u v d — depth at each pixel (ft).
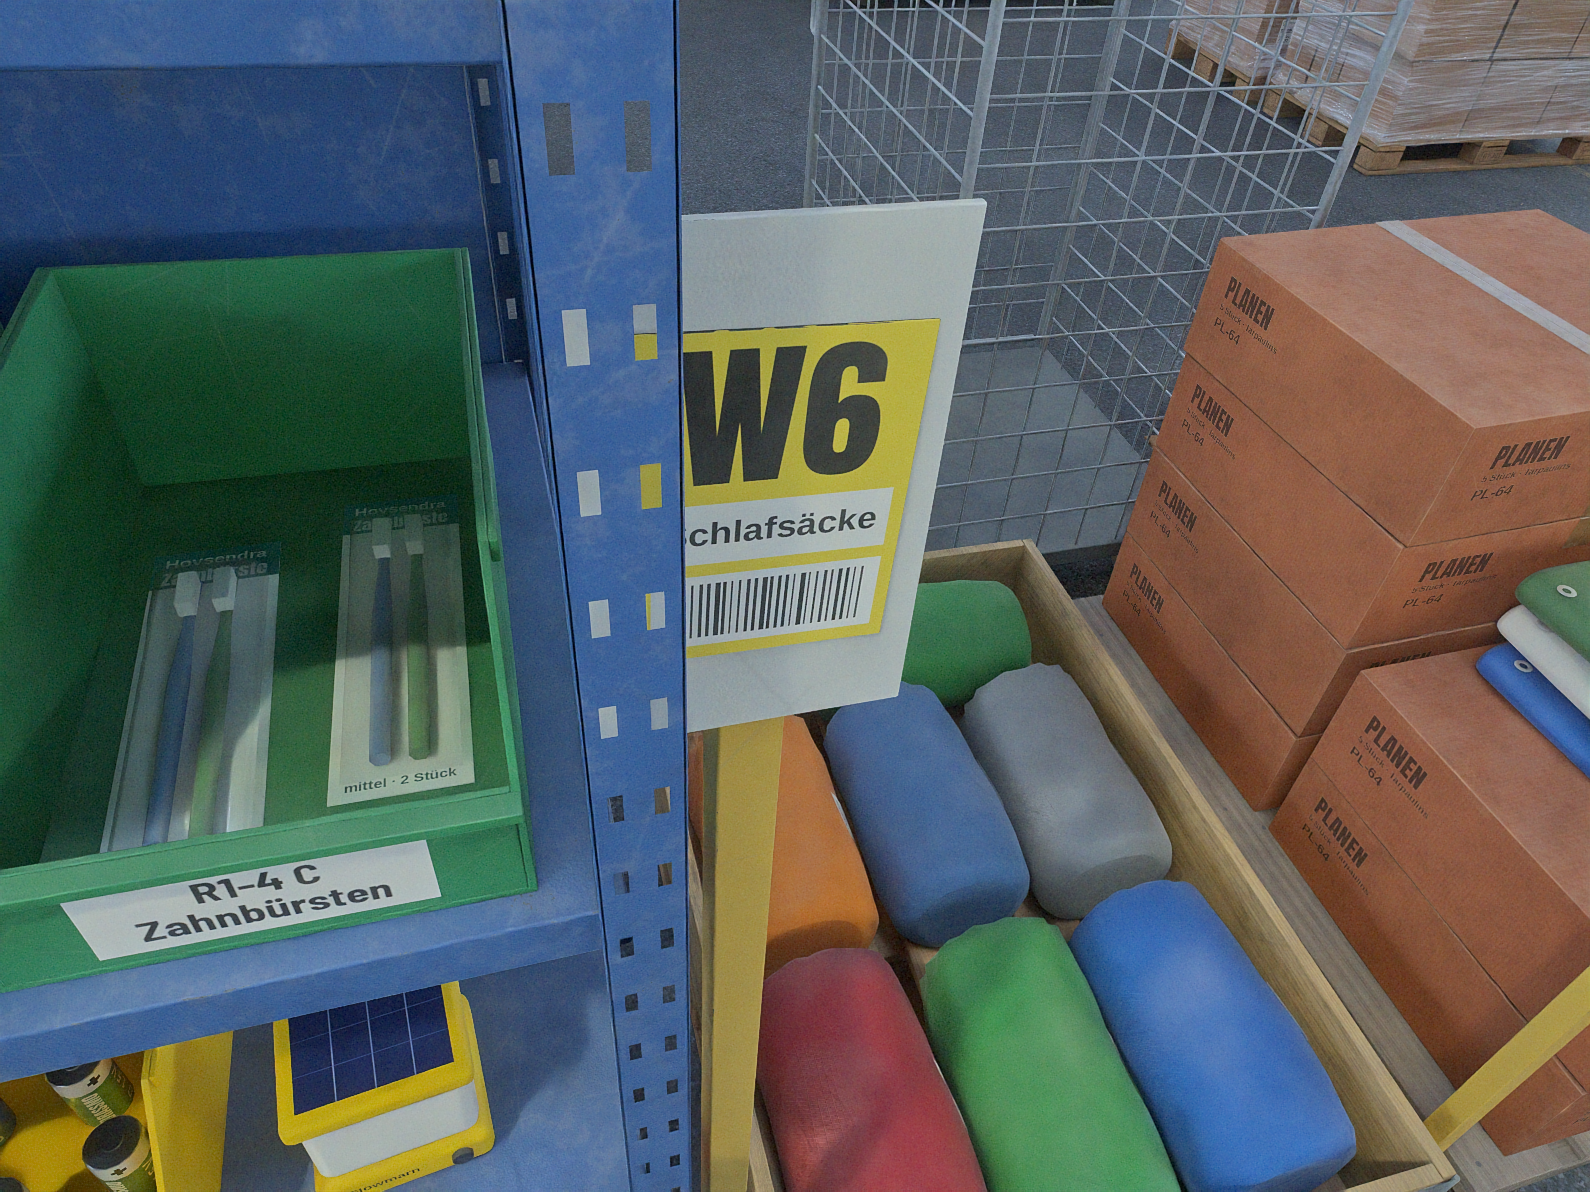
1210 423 6.089
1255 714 6.096
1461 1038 5.038
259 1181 2.372
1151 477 6.701
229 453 2.203
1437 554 5.042
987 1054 4.486
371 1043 2.201
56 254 2.266
